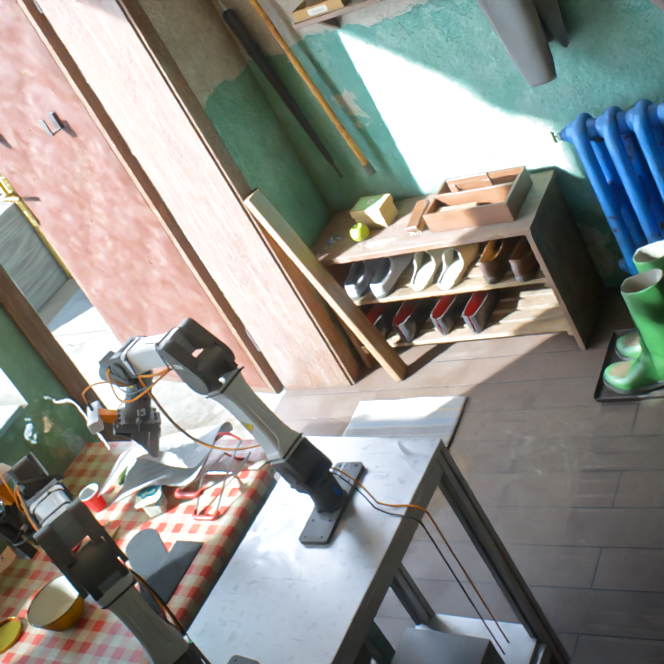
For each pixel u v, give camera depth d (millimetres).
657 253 2918
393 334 3658
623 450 2795
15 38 3349
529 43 2857
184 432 2140
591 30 2931
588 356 3196
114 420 2171
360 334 3496
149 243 3668
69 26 3238
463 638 2214
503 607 2542
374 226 3493
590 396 3040
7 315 2586
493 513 2830
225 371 1958
